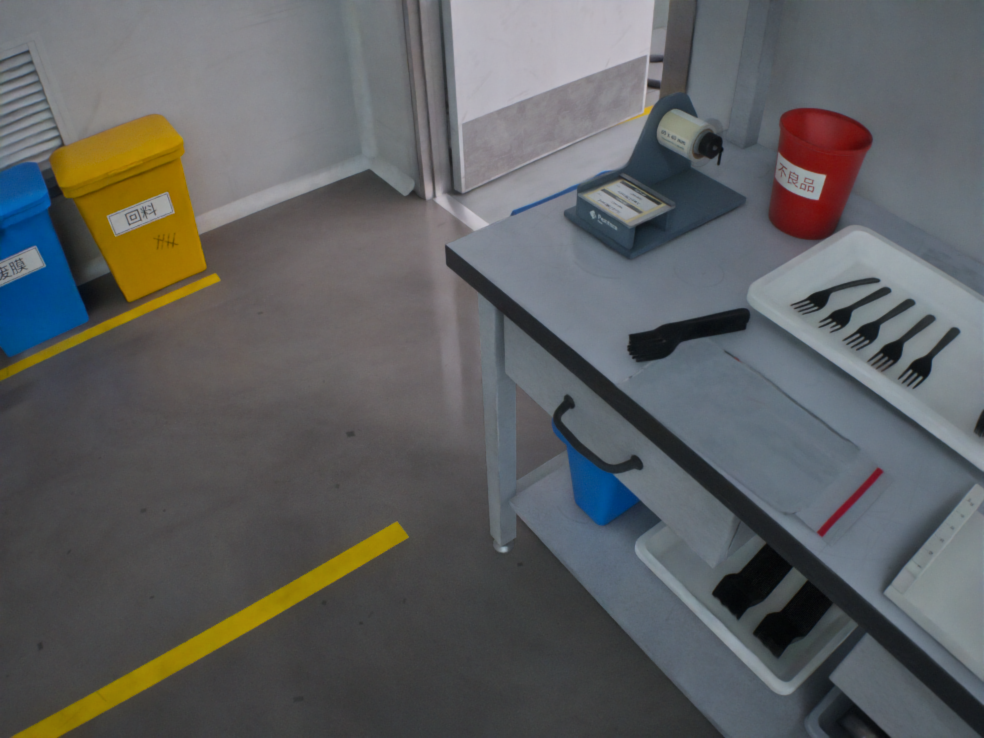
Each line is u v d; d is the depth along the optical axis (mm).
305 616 1389
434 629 1366
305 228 2374
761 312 818
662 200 943
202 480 1636
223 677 1296
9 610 1386
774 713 1039
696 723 1212
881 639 584
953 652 535
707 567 1228
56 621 1372
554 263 939
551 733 1214
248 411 1789
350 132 2559
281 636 1358
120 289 2179
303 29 2221
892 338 813
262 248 2301
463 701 1262
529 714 1240
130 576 1453
